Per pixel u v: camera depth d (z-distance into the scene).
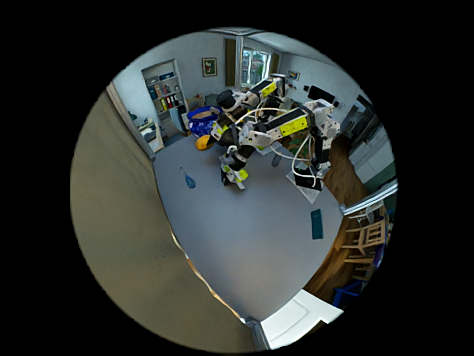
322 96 1.587
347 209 0.362
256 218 0.413
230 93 0.238
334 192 1.451
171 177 0.505
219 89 1.986
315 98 1.850
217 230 0.388
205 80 1.555
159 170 0.531
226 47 0.805
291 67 1.506
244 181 0.496
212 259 0.333
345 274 0.668
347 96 0.868
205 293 0.229
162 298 0.100
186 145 0.632
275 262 0.324
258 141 0.275
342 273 0.701
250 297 0.254
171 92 1.249
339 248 0.945
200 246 0.355
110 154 0.160
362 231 0.681
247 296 0.257
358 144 1.635
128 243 0.130
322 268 0.851
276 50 1.032
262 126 0.252
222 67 1.383
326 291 0.624
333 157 2.000
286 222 0.402
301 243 0.354
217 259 0.334
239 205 0.439
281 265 0.316
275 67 1.693
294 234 0.375
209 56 0.963
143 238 0.192
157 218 0.323
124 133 0.264
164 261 0.201
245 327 0.155
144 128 1.191
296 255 0.330
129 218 0.175
